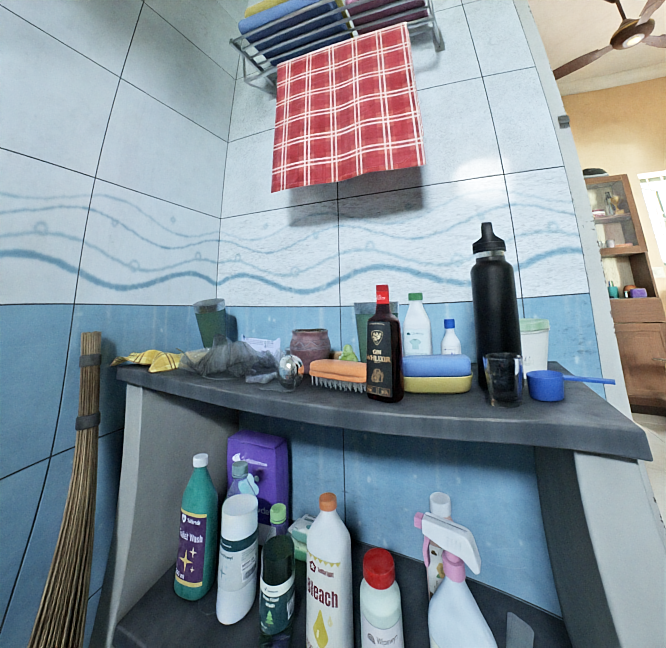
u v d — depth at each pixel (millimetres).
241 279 983
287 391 498
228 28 1201
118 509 575
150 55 844
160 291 816
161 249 838
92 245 657
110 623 521
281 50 973
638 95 2522
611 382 344
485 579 563
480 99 798
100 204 685
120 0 758
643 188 2568
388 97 722
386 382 435
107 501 601
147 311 769
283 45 939
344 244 867
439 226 773
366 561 443
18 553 488
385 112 714
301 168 771
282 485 702
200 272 963
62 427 550
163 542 603
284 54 979
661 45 1784
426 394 464
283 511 526
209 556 568
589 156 2602
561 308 622
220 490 761
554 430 313
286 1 861
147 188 815
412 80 707
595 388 562
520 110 748
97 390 579
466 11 872
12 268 513
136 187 783
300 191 965
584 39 2207
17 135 538
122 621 525
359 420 404
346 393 491
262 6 884
